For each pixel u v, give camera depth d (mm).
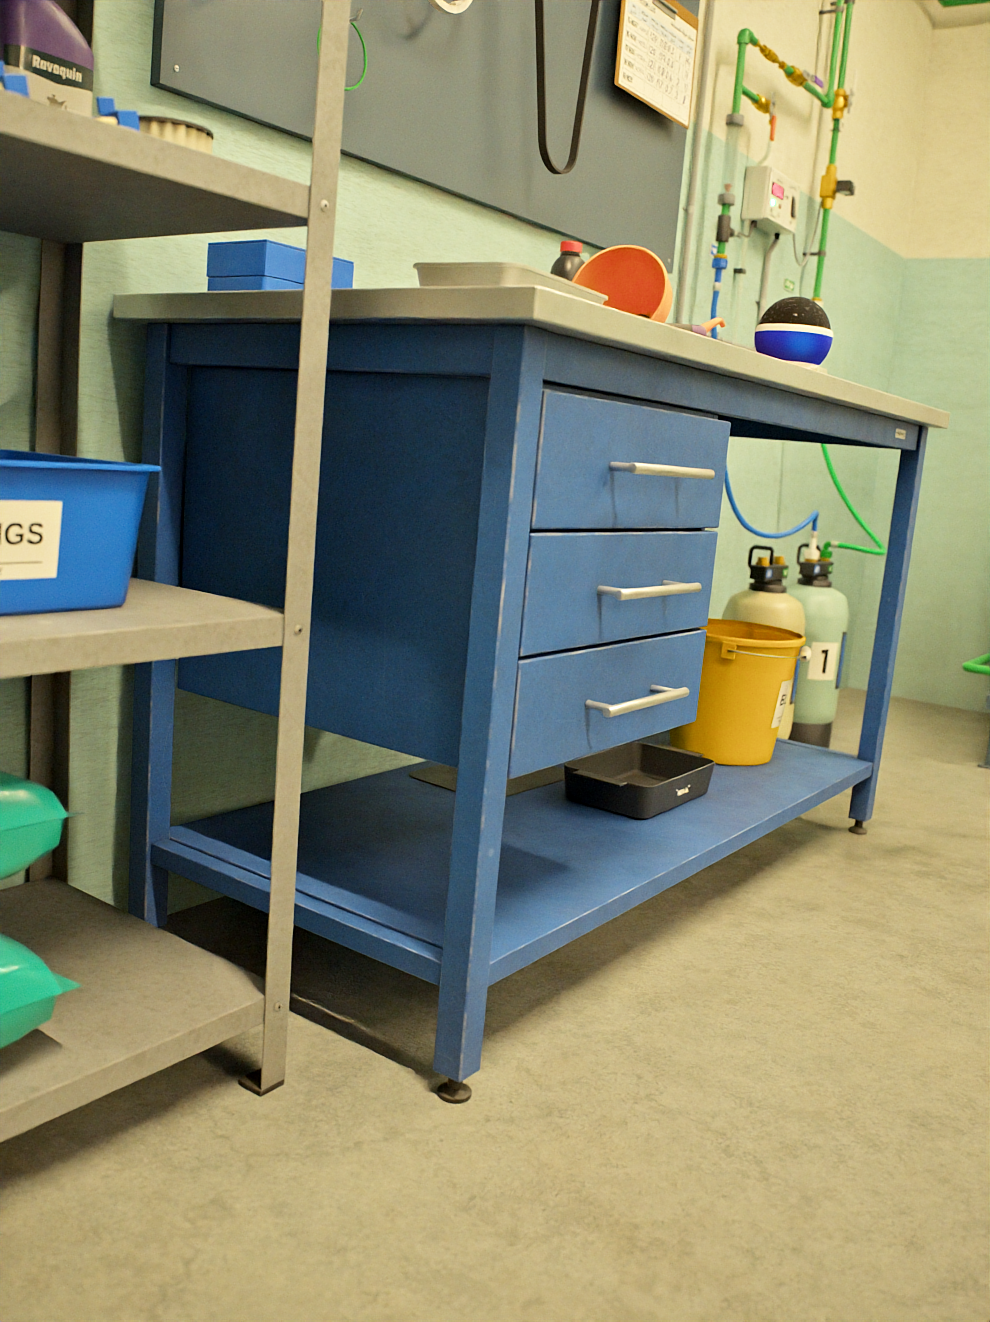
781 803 2029
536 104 2080
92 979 1255
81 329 1442
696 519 1511
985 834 2496
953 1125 1327
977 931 1934
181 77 1469
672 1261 1059
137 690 1548
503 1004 1542
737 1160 1229
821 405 1825
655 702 1407
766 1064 1439
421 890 1491
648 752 2122
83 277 1431
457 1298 989
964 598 3903
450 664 1284
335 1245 1043
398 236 1879
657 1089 1360
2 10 1166
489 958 1285
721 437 1530
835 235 3373
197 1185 1110
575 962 1691
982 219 3748
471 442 1238
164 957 1324
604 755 2048
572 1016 1525
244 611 1181
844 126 3295
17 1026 1033
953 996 1675
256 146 1612
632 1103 1326
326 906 1413
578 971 1662
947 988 1701
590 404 1254
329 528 1371
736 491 3108
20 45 1175
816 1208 1155
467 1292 998
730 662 2202
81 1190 1084
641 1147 1239
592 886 1557
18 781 1058
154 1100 1246
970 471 3852
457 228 1994
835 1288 1037
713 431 1508
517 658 1226
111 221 1204
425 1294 991
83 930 1374
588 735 1377
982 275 3766
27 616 1044
